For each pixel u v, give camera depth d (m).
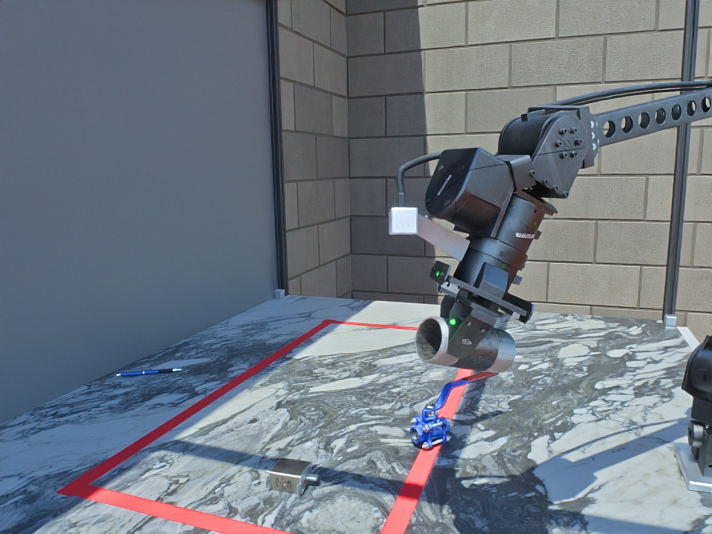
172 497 0.780
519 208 0.527
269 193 1.933
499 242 0.527
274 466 0.806
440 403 0.925
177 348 1.445
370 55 2.706
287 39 2.161
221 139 1.645
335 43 2.608
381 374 1.240
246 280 1.817
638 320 1.624
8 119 1.002
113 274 1.267
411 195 2.757
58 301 1.127
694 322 2.410
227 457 0.890
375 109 2.743
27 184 1.047
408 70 2.652
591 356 1.327
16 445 0.933
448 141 2.647
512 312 0.515
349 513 0.739
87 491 0.795
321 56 2.466
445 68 2.591
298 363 1.320
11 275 1.024
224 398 1.123
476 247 0.537
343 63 2.711
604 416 1.008
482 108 2.565
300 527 0.711
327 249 2.637
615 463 0.847
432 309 1.798
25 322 1.057
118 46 1.244
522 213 0.527
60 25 1.095
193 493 0.790
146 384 1.202
